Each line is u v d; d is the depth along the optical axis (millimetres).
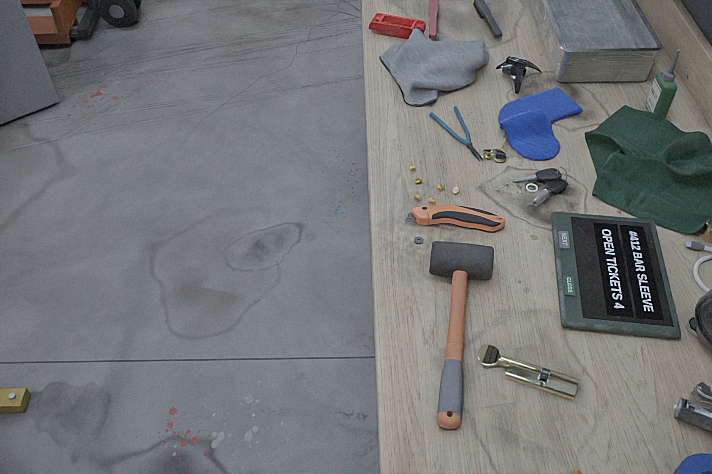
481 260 1083
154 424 1929
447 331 1054
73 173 2648
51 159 2704
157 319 2175
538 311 1079
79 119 2877
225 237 2415
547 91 1463
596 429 943
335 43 3268
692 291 1105
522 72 1473
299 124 2848
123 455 1867
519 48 1593
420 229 1201
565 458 915
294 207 2515
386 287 1114
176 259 2346
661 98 1364
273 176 2631
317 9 3485
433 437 936
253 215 2488
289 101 2956
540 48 1592
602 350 1030
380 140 1368
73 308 2207
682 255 1157
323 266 2322
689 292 1104
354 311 2193
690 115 1418
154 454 1869
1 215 2494
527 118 1352
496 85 1493
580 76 1484
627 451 921
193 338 2126
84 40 3296
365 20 1681
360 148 2741
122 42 3283
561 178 1289
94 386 2012
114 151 2736
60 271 2312
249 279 2285
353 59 3174
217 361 2069
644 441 930
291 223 2460
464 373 1004
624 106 1437
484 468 906
